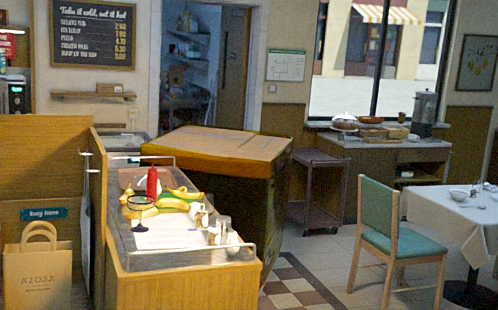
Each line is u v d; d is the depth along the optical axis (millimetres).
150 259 2259
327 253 5029
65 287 2522
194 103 7627
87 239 2608
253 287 2317
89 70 5077
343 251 5103
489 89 6647
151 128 5381
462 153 6754
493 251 3882
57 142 2842
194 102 7291
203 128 4742
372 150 5599
